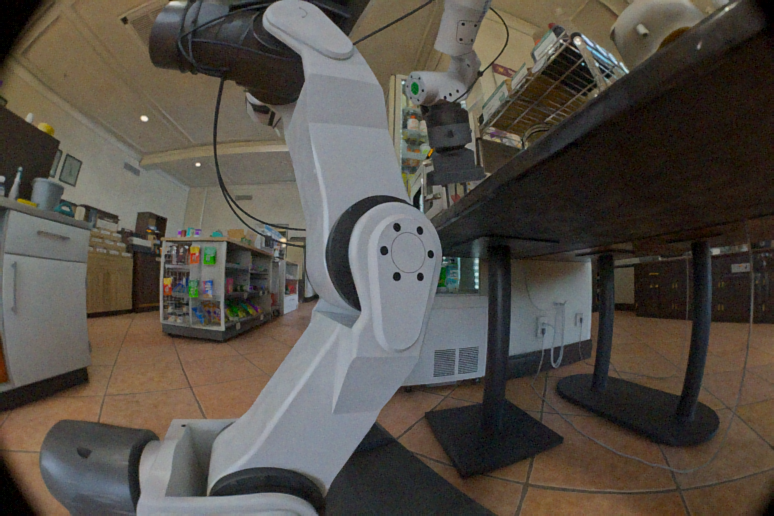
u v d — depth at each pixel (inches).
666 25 4.62
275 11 6.87
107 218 68.72
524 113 23.03
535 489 15.54
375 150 11.13
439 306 45.50
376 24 69.00
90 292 51.13
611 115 4.87
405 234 9.47
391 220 9.20
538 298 50.49
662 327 65.26
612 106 4.70
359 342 8.49
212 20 6.02
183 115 101.48
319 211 10.26
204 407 27.53
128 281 76.29
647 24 5.59
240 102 105.94
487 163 29.18
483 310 47.25
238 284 84.34
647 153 6.00
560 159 8.12
